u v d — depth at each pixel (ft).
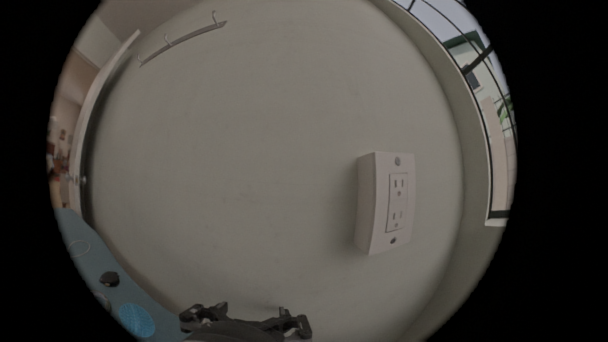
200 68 0.704
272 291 0.414
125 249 0.428
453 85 0.438
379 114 0.567
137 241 0.463
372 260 0.417
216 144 0.574
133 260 0.410
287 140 0.561
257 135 0.572
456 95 0.436
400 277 0.350
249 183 0.532
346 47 0.684
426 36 0.508
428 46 0.567
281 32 0.741
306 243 0.468
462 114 0.410
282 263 0.451
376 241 0.329
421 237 0.398
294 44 0.697
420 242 0.391
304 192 0.514
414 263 0.357
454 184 0.425
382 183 0.372
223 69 0.678
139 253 0.438
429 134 0.526
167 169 0.564
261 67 0.658
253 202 0.515
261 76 0.642
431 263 0.312
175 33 1.008
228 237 0.485
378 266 0.402
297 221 0.491
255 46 0.711
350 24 0.779
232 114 0.602
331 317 0.333
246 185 0.530
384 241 0.325
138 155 0.601
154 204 0.525
